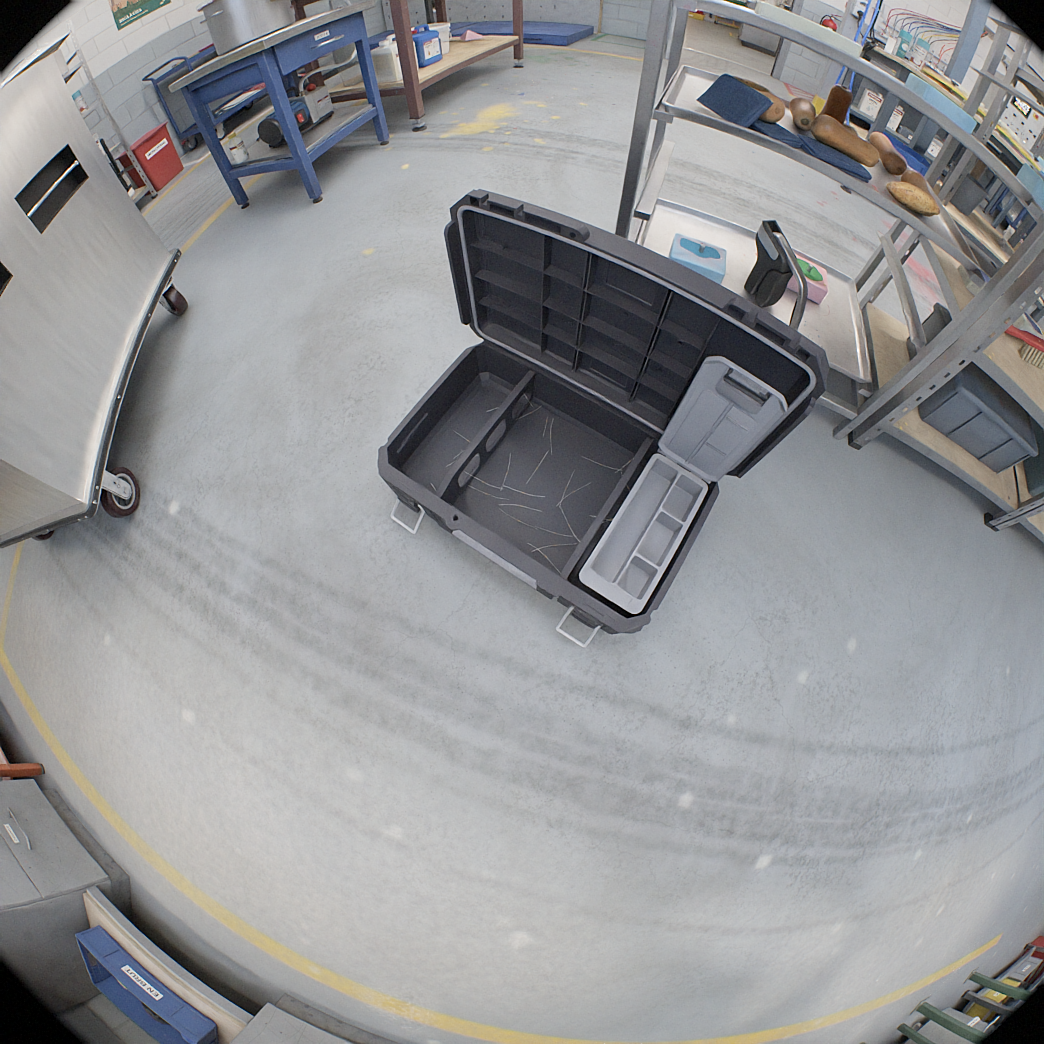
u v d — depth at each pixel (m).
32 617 0.733
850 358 0.780
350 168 1.271
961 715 0.673
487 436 0.777
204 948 0.480
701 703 0.730
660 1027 0.463
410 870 0.628
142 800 0.616
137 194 1.325
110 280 0.625
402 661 0.756
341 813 0.660
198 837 0.607
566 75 1.653
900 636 0.750
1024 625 0.727
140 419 0.928
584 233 0.456
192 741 0.683
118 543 0.815
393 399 0.917
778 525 0.831
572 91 1.536
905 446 0.897
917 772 0.642
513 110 1.424
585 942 0.575
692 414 0.604
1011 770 0.582
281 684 0.735
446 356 0.950
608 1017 0.489
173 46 0.795
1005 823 0.515
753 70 2.163
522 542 0.798
